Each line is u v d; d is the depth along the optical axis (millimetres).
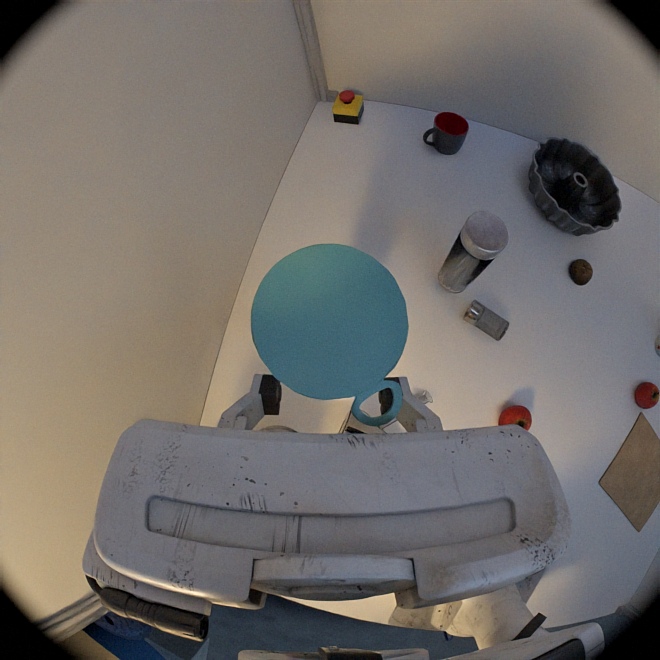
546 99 506
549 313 571
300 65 583
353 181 683
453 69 543
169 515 91
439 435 127
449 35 452
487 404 558
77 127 200
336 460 116
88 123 211
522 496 98
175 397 518
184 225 433
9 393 194
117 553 71
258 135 545
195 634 61
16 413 203
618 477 468
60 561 235
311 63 611
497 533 88
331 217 672
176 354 498
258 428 608
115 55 193
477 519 94
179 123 340
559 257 589
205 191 455
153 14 199
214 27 299
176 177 379
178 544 80
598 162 519
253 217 641
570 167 598
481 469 111
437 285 615
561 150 572
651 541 394
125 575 71
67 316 265
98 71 186
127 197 307
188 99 334
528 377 555
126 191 302
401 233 645
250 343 642
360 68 624
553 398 539
